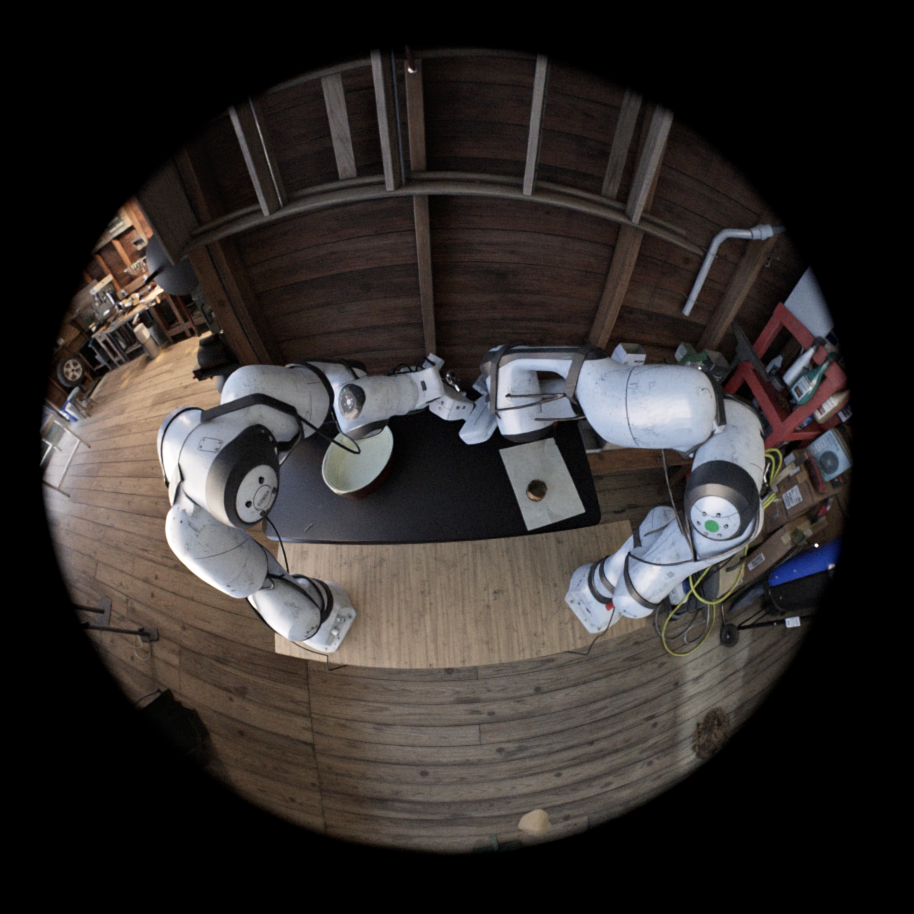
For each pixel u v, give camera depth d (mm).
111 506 1657
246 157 307
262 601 437
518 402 532
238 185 485
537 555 856
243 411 314
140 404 2375
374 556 864
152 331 2780
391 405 591
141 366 2838
